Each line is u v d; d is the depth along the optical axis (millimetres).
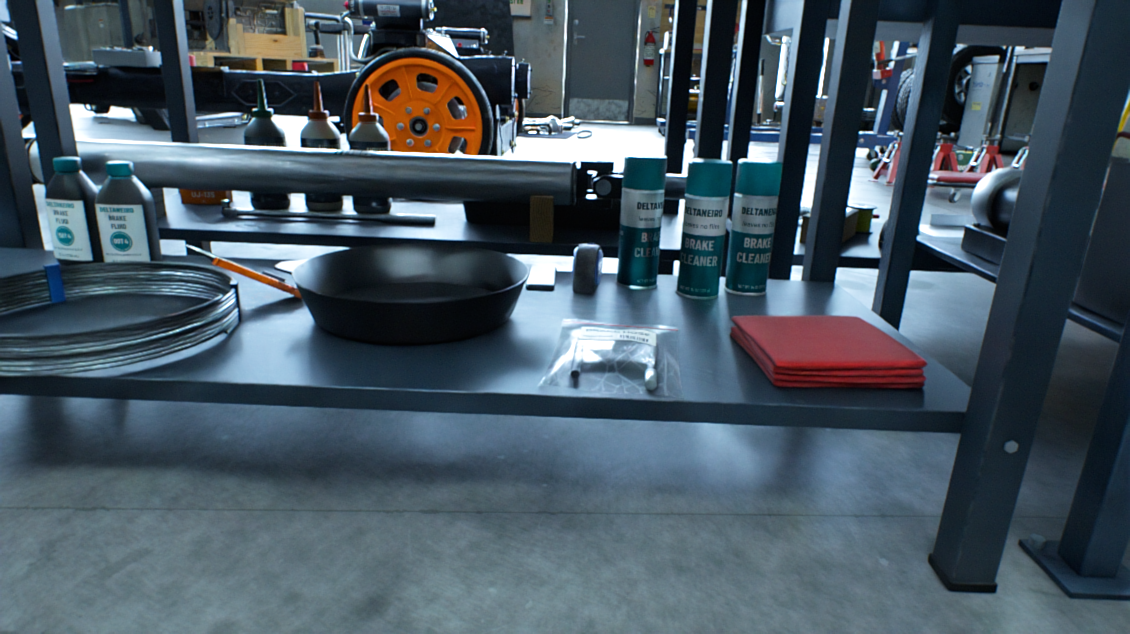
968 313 1673
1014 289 643
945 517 742
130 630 633
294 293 966
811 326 851
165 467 891
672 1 8669
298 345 815
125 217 1035
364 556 743
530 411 720
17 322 849
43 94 1256
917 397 746
